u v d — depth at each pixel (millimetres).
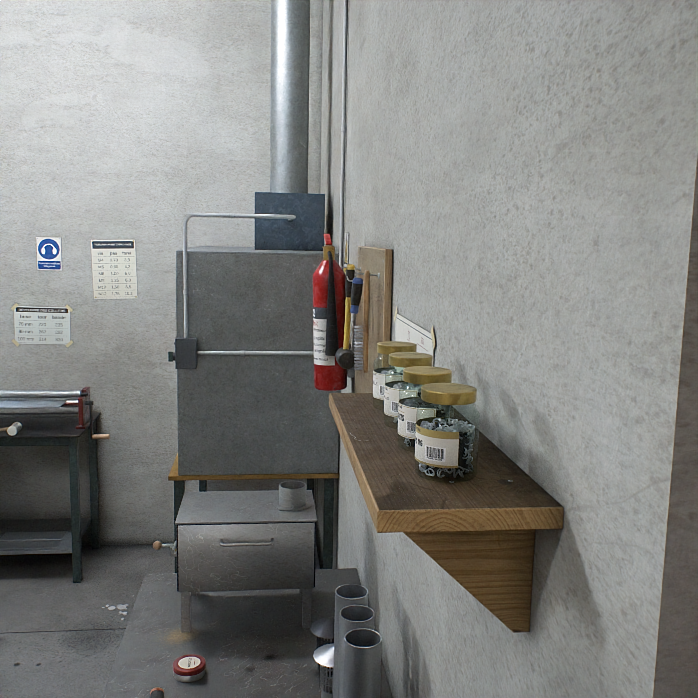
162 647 2074
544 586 868
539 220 889
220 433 3127
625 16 679
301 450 3175
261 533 2135
